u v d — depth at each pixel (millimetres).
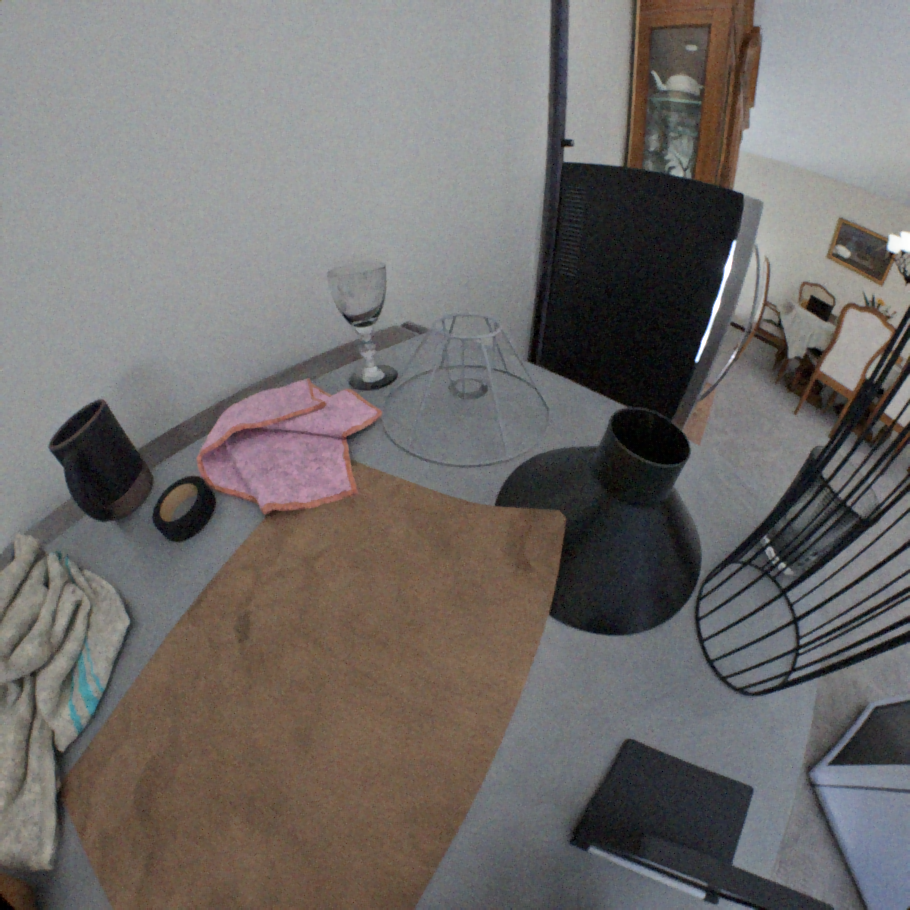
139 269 243
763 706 115
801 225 1889
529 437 329
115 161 143
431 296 651
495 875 71
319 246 425
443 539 238
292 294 438
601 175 552
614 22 409
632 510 183
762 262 2549
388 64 281
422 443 322
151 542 215
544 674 164
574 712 144
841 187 1264
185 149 198
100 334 236
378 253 508
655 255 583
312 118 283
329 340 533
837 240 1614
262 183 303
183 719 114
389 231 497
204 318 351
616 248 642
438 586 210
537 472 255
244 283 371
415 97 352
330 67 238
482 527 243
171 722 109
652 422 201
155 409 346
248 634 171
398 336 533
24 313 138
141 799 63
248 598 192
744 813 65
